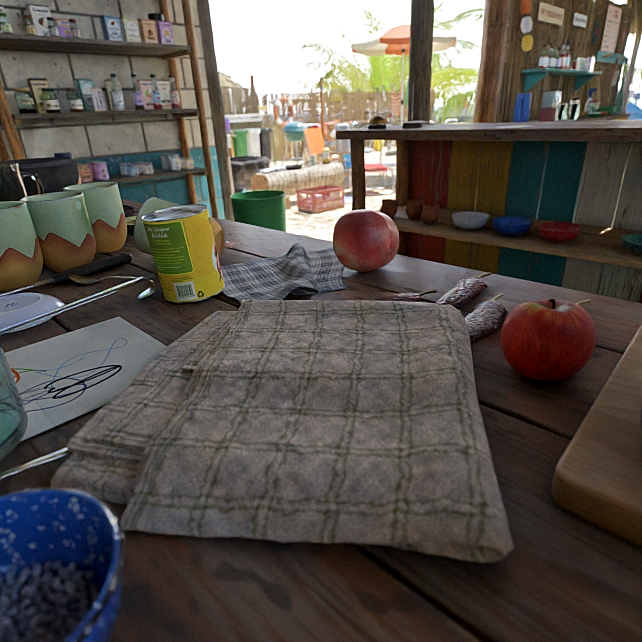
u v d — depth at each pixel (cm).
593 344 34.7
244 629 20.1
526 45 357.4
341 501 24.1
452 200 232.4
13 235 59.8
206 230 54.0
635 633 19.3
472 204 225.8
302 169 569.7
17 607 19.8
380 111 1336.9
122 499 26.9
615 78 544.3
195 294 55.0
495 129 162.5
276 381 33.0
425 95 249.0
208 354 37.5
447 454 25.0
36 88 271.2
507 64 365.2
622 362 34.6
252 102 987.1
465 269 62.6
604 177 183.8
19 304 53.8
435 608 20.7
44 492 21.2
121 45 278.5
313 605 21.0
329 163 608.2
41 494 21.1
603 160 182.2
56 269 68.8
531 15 373.1
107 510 20.0
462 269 62.6
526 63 387.1
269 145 993.8
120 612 21.1
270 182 533.5
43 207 63.9
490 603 20.7
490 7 332.4
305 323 41.2
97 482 27.6
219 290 57.1
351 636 19.7
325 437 27.9
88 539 21.2
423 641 19.4
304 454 26.6
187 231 52.1
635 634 19.3
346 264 61.3
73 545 21.6
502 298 52.8
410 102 251.4
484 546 22.2
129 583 22.4
